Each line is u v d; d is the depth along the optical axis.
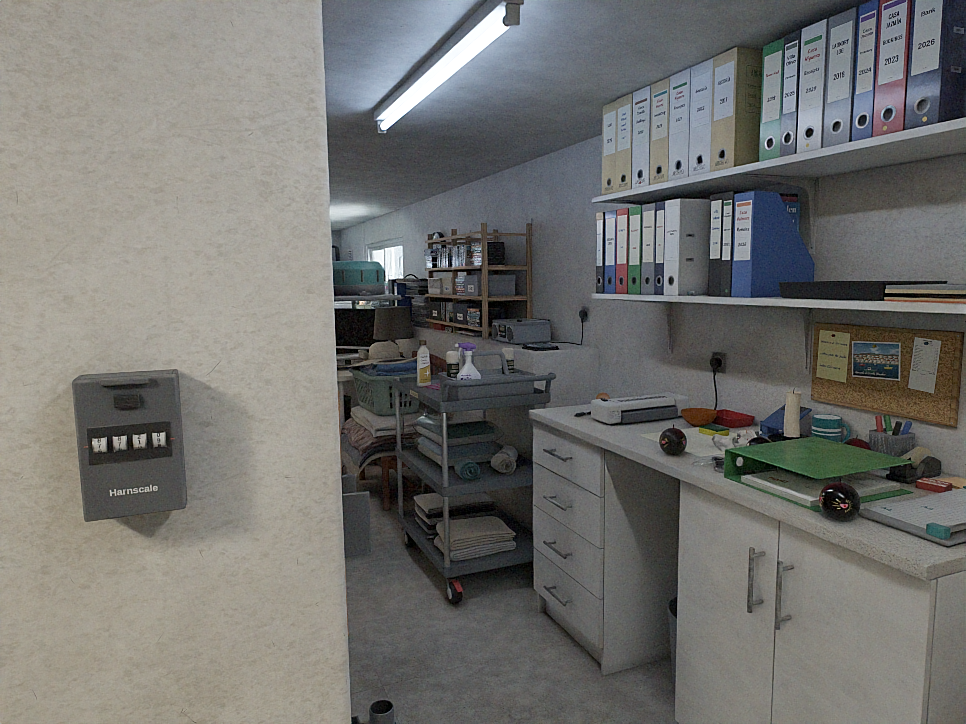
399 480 3.470
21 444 0.614
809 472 1.520
